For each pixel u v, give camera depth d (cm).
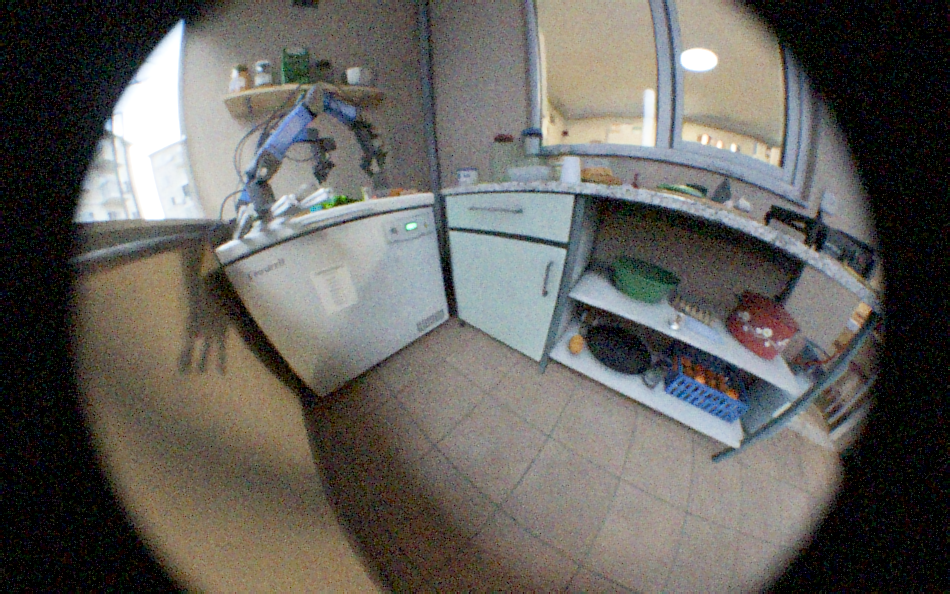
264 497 16.8
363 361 85.6
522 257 65.2
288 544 12.3
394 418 71.2
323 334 65.8
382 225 69.9
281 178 63.6
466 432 66.5
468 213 72.5
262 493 17.2
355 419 69.0
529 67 56.2
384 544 30.7
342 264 63.4
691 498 26.1
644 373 62.6
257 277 40.5
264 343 59.3
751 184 21.9
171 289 14.3
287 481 26.9
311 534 19.3
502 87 68.2
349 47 43.5
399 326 96.6
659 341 77.9
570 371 88.1
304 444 47.2
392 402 78.0
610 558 22.0
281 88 31.2
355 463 52.8
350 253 64.3
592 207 55.1
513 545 32.0
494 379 88.3
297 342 57.6
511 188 53.8
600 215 72.8
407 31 54.4
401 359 101.3
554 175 53.3
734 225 17.9
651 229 62.1
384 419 70.4
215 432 15.5
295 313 54.5
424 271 96.3
